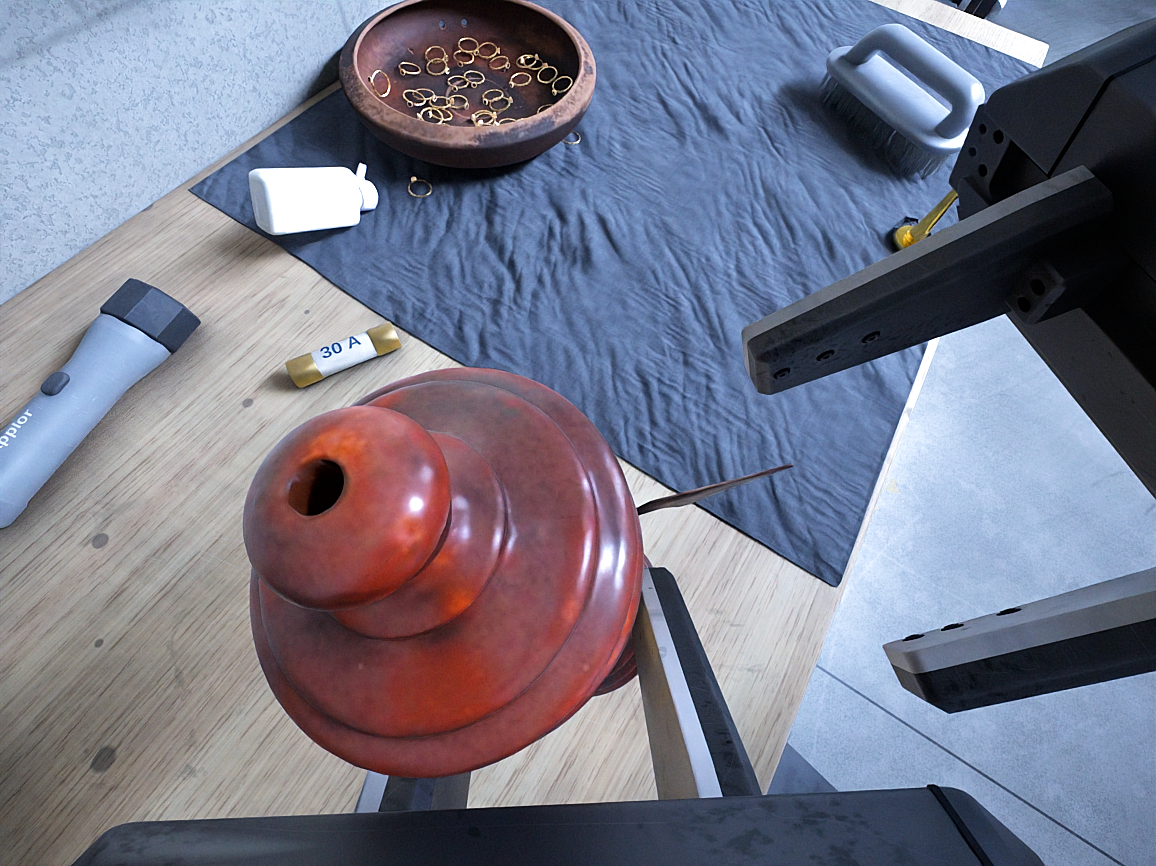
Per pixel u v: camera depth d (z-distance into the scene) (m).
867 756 1.068
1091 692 1.154
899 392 0.390
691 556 0.326
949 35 0.619
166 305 0.333
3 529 0.304
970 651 0.071
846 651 1.155
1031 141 0.093
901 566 1.248
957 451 1.397
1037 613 0.075
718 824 0.051
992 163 0.106
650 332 0.397
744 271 0.430
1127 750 1.108
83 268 0.387
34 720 0.265
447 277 0.405
